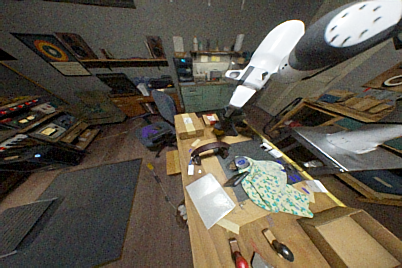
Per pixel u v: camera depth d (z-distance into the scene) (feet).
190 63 4.691
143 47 4.510
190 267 2.105
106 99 5.493
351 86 3.636
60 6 3.186
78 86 5.239
